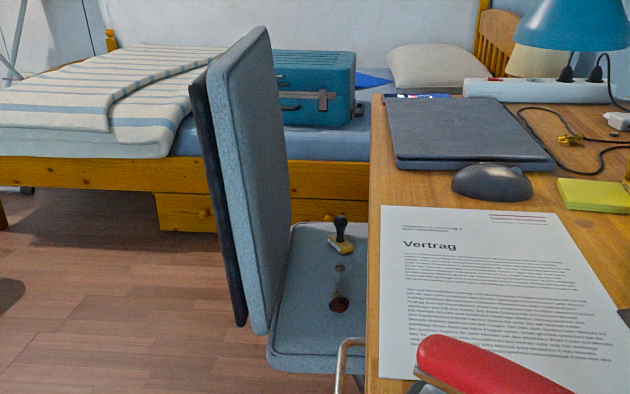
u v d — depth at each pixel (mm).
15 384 1390
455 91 2186
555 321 456
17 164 1992
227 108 669
